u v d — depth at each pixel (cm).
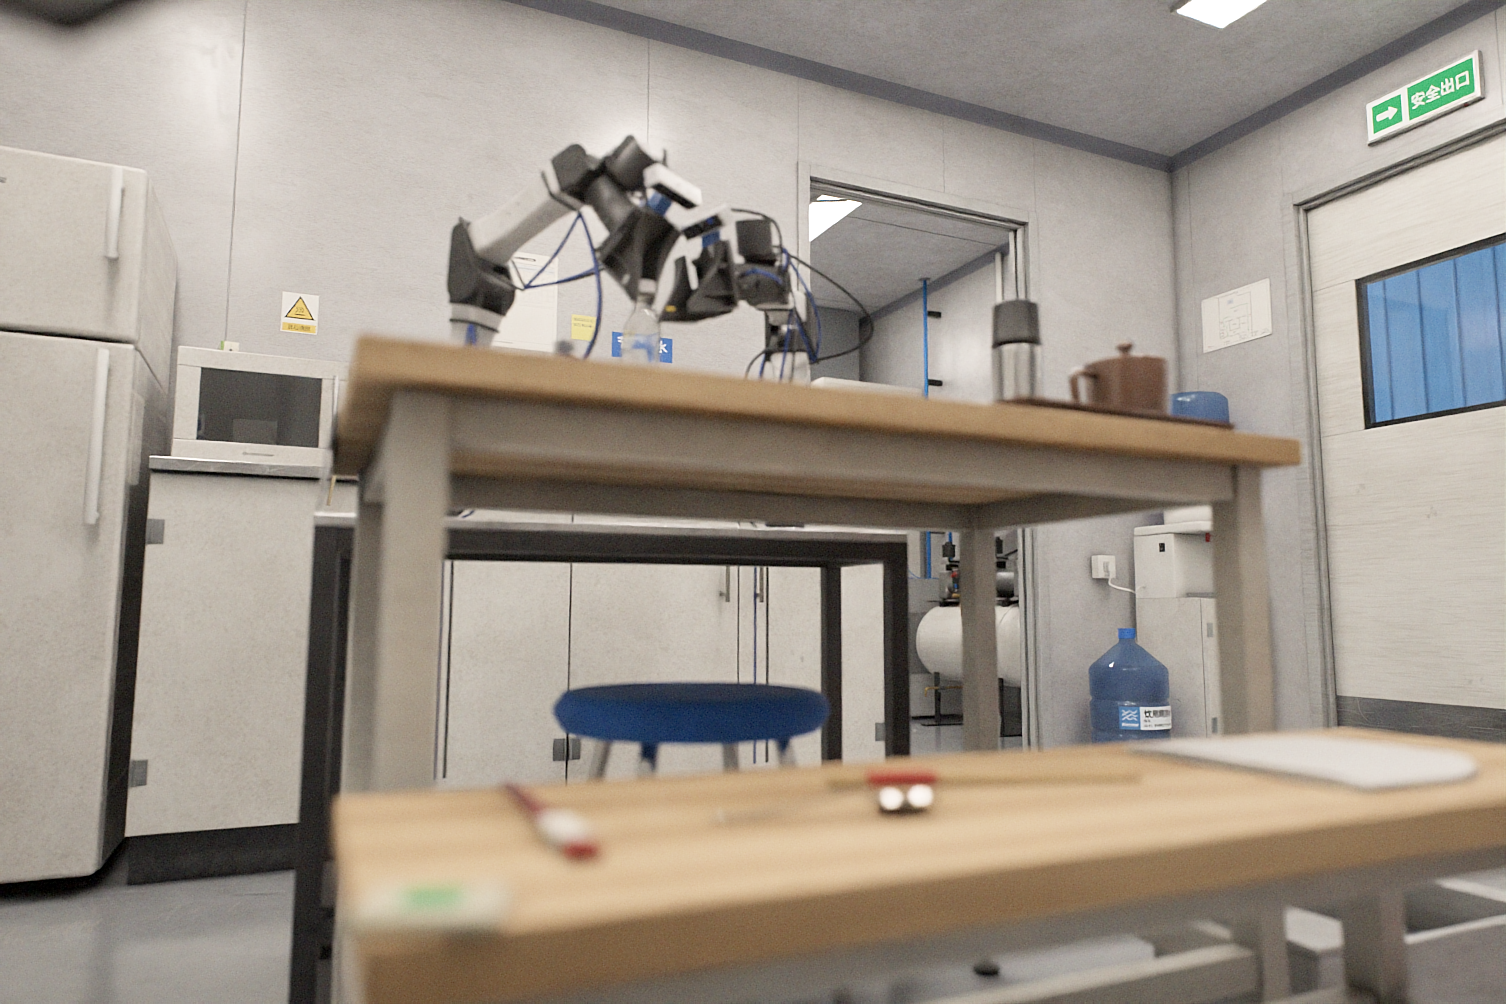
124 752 212.9
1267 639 110.5
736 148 330.5
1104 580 379.8
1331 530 350.3
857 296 595.2
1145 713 336.4
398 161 283.4
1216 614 112.7
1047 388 377.3
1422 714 319.0
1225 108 372.8
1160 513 395.7
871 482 127.7
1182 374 406.6
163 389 241.8
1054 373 379.5
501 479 124.6
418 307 281.7
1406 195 332.0
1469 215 313.6
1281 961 106.4
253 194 266.4
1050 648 365.5
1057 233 387.3
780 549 155.7
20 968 149.4
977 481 96.5
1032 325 144.2
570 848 47.8
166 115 259.5
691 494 135.2
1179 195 412.7
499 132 296.8
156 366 227.9
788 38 328.2
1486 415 306.1
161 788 194.4
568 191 145.6
